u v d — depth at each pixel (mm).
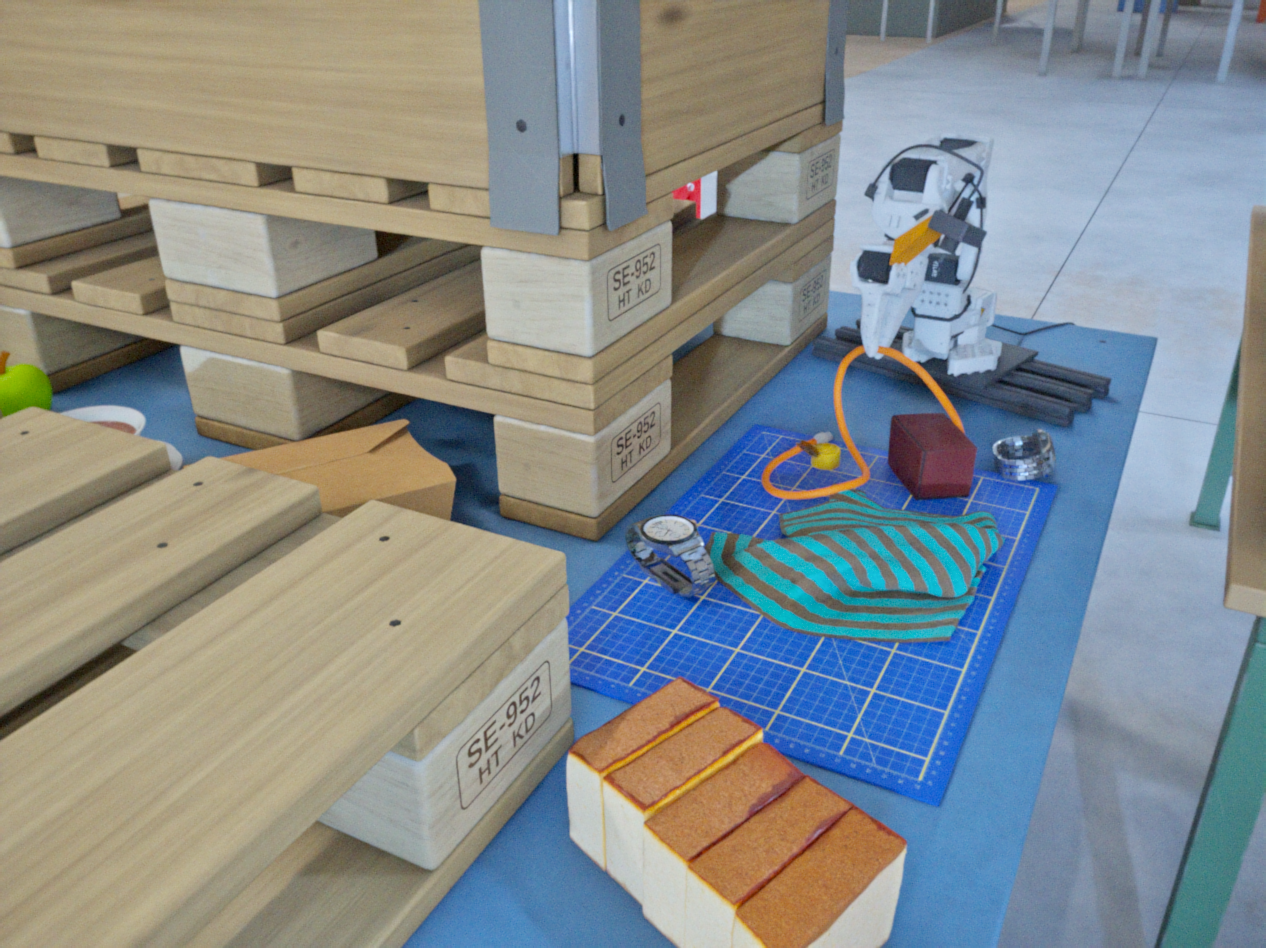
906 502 966
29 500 683
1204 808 905
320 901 553
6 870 417
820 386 1211
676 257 1084
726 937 507
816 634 787
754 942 485
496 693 586
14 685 532
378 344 935
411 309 1012
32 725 492
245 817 441
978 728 701
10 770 466
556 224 791
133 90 943
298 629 558
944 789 651
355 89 832
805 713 711
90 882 412
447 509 906
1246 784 878
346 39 817
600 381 856
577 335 831
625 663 760
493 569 608
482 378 895
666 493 989
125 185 998
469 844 593
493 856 608
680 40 856
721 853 520
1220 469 1946
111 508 673
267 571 607
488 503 974
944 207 960
